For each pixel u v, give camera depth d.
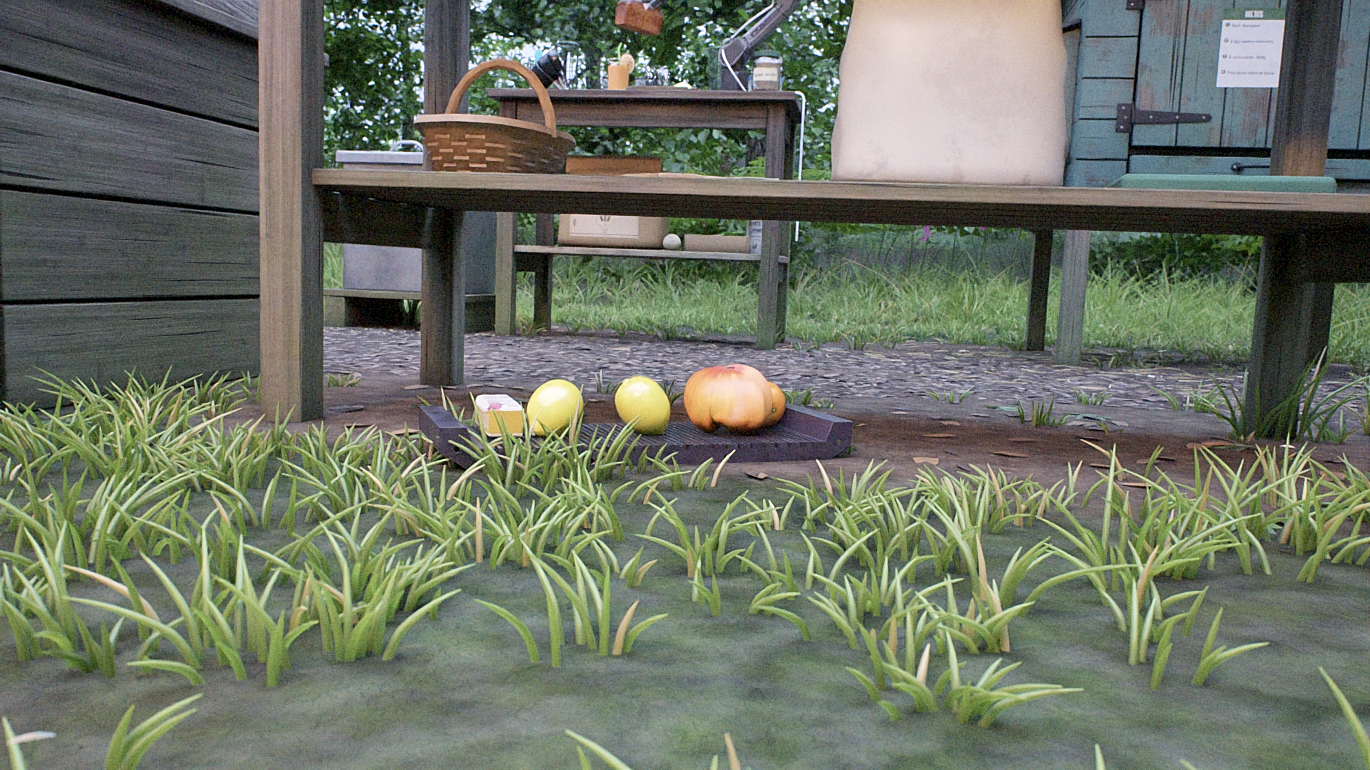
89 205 1.461
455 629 0.630
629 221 3.277
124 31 1.507
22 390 1.365
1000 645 0.636
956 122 1.358
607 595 0.583
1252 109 2.786
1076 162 2.895
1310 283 1.609
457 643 0.606
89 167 1.456
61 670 0.547
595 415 1.575
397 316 3.708
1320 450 1.519
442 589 0.707
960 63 1.352
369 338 2.916
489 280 3.564
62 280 1.422
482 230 3.474
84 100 1.440
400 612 0.656
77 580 0.697
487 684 0.549
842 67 1.454
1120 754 0.496
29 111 1.349
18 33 1.325
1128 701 0.561
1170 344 4.019
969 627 0.635
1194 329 5.142
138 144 1.549
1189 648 0.648
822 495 1.060
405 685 0.543
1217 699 0.568
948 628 0.625
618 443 1.085
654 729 0.503
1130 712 0.546
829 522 0.946
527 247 3.247
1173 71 2.811
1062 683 0.584
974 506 0.950
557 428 1.083
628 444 1.185
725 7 12.316
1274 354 1.628
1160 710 0.550
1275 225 1.404
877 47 1.373
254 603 0.548
